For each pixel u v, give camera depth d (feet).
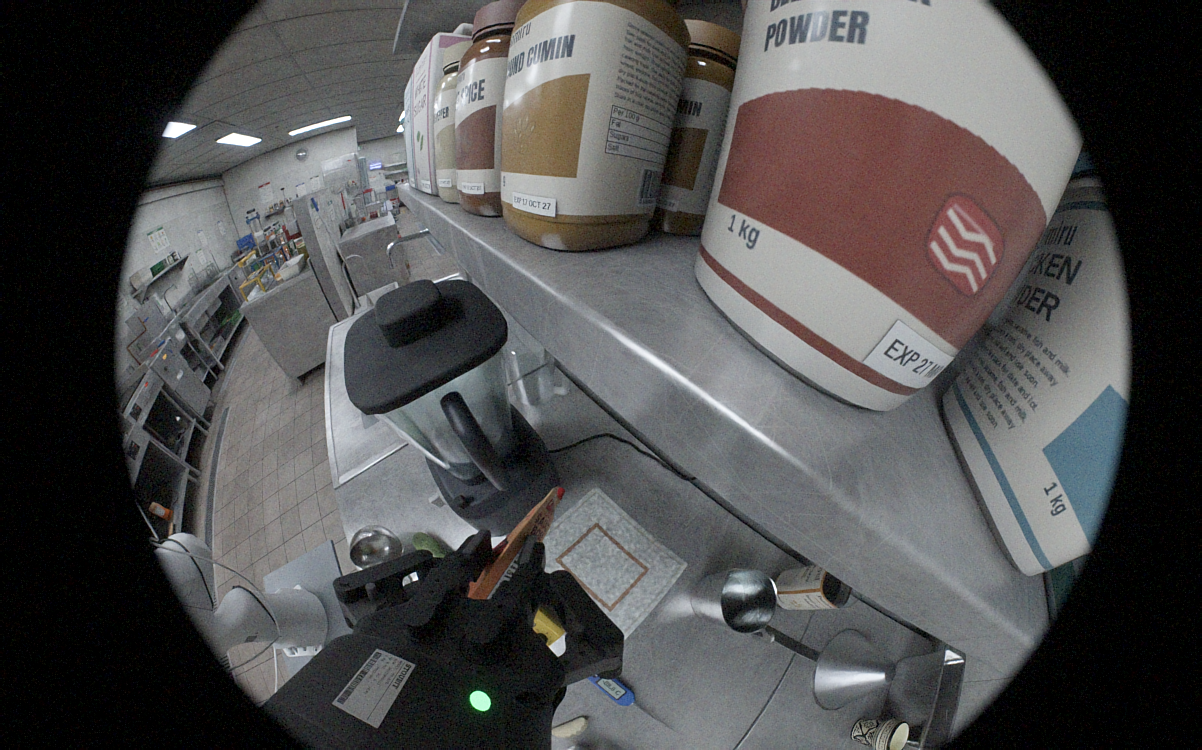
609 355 0.215
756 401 0.165
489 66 0.210
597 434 1.891
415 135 0.545
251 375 2.904
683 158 0.353
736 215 0.186
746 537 1.386
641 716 0.473
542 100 0.176
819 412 0.166
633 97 0.190
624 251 0.341
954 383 0.189
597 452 1.778
